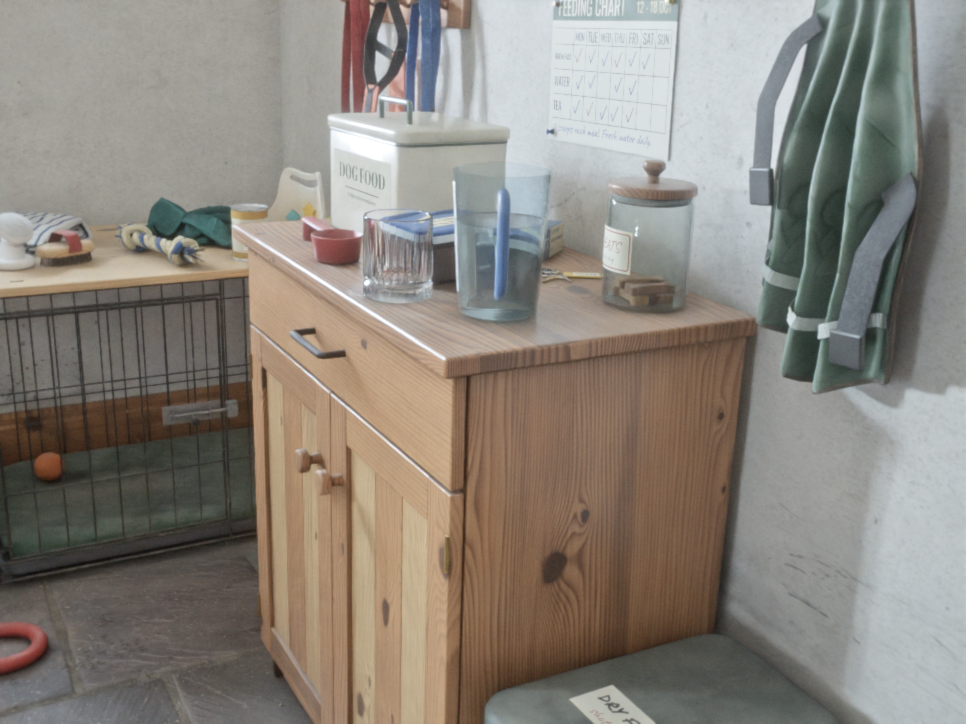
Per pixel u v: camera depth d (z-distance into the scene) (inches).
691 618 55.63
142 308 108.88
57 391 107.25
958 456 43.36
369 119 64.10
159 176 106.00
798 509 51.66
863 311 41.76
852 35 42.53
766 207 51.12
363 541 57.15
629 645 54.05
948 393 43.42
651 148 57.98
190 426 113.67
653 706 48.57
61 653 79.89
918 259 43.91
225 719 73.18
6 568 88.01
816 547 50.92
